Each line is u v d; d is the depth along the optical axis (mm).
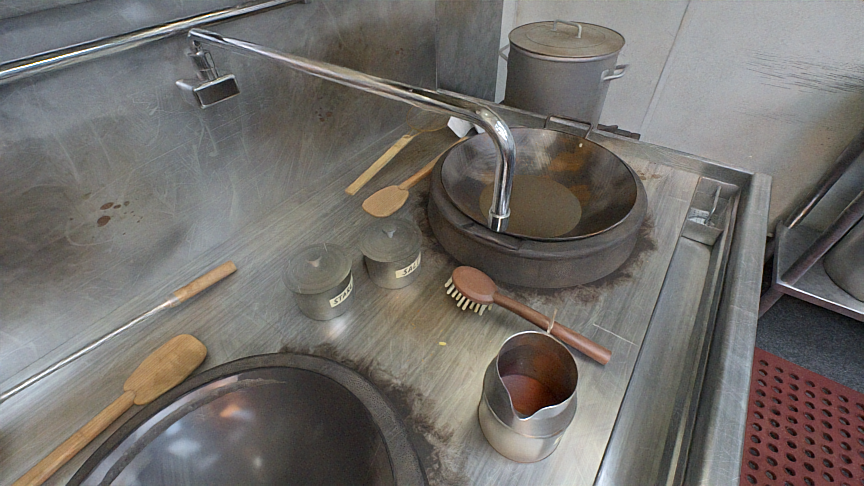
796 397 1283
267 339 646
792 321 1507
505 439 466
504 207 407
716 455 465
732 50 1365
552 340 463
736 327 594
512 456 489
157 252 723
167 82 629
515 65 1215
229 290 725
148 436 463
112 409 550
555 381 524
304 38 803
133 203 657
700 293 778
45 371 573
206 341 646
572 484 481
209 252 802
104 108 574
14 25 471
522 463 496
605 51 1104
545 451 475
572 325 650
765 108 1405
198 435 491
